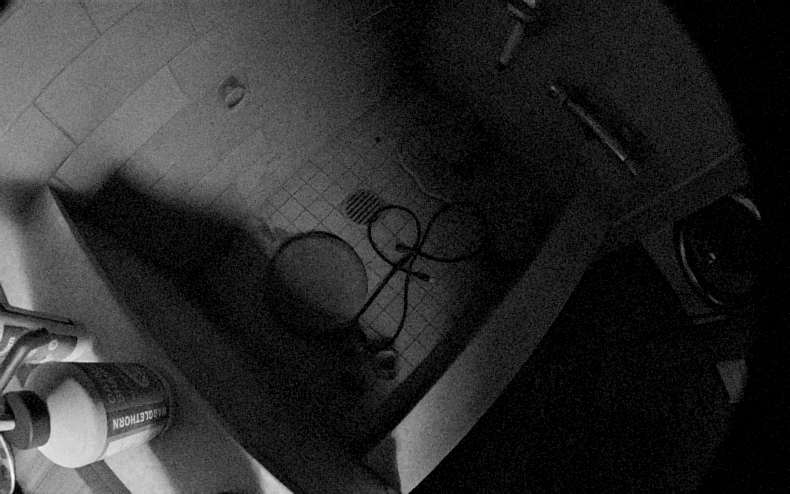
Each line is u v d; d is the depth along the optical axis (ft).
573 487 3.420
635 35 1.343
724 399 3.505
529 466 3.517
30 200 1.162
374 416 2.756
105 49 0.996
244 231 3.062
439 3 2.378
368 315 2.921
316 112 2.648
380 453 2.359
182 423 1.015
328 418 2.753
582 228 2.703
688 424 3.481
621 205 2.478
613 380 3.664
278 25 1.618
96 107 1.166
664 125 1.620
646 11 1.143
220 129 1.955
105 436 0.628
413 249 3.005
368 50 2.457
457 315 2.919
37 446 0.480
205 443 1.004
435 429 2.392
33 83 0.832
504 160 3.216
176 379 1.047
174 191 2.035
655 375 3.649
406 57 3.000
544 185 3.168
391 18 2.296
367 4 1.968
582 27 1.632
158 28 1.116
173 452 0.994
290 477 1.174
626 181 2.267
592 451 3.515
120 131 1.373
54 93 0.944
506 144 3.177
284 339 2.881
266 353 2.857
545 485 3.451
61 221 1.154
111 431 0.651
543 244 2.711
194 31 1.275
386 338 2.883
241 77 1.748
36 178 1.125
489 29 2.260
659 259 3.837
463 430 2.386
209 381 1.390
